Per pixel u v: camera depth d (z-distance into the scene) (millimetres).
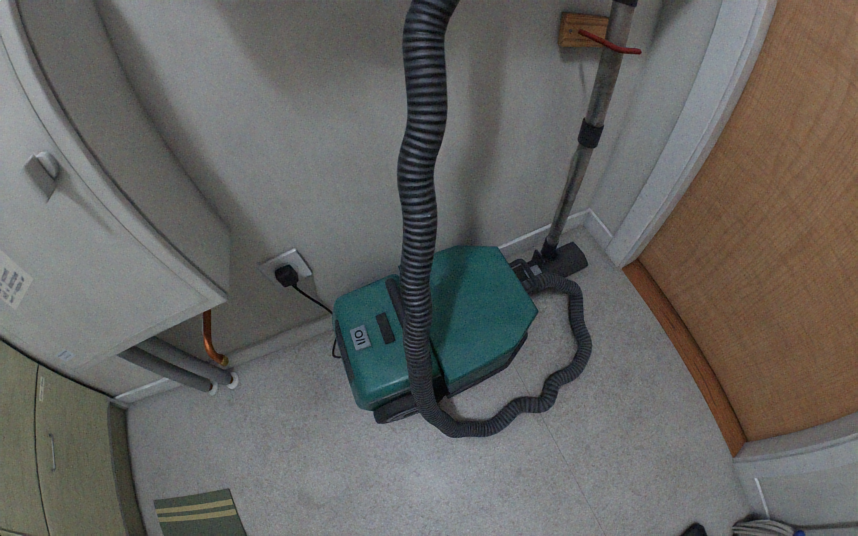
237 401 641
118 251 184
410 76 222
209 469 516
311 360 717
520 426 615
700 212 559
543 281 682
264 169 359
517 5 312
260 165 351
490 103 440
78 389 352
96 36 86
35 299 114
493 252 636
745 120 354
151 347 395
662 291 777
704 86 361
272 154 349
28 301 103
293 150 361
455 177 544
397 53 319
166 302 269
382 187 488
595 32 365
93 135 115
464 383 578
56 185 91
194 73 211
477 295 582
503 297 577
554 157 615
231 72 238
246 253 452
